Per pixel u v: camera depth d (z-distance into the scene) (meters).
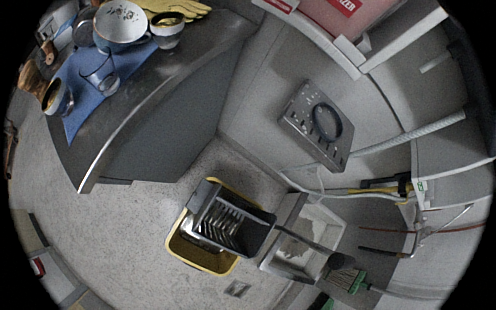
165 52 0.185
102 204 0.702
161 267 0.743
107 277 0.517
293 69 0.344
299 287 0.892
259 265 0.747
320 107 0.320
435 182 0.179
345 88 0.296
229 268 0.602
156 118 0.233
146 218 0.811
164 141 0.331
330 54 0.144
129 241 0.715
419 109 0.175
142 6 0.173
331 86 0.317
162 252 0.783
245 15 0.257
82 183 0.109
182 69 0.189
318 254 0.993
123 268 0.620
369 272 0.540
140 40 0.173
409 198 0.274
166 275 0.735
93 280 0.422
